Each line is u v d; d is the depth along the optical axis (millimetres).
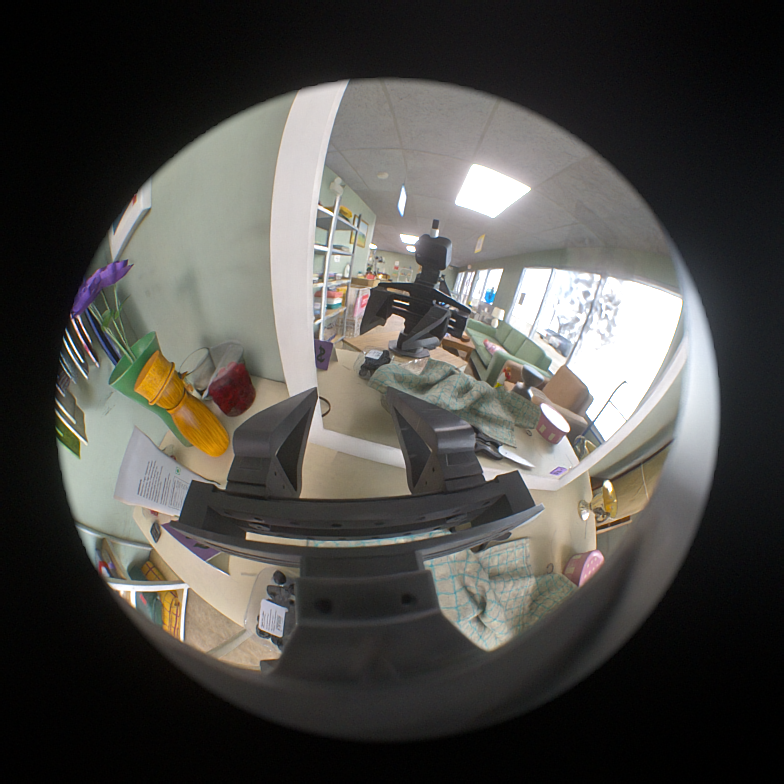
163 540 121
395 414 131
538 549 218
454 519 76
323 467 279
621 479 280
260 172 62
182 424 161
